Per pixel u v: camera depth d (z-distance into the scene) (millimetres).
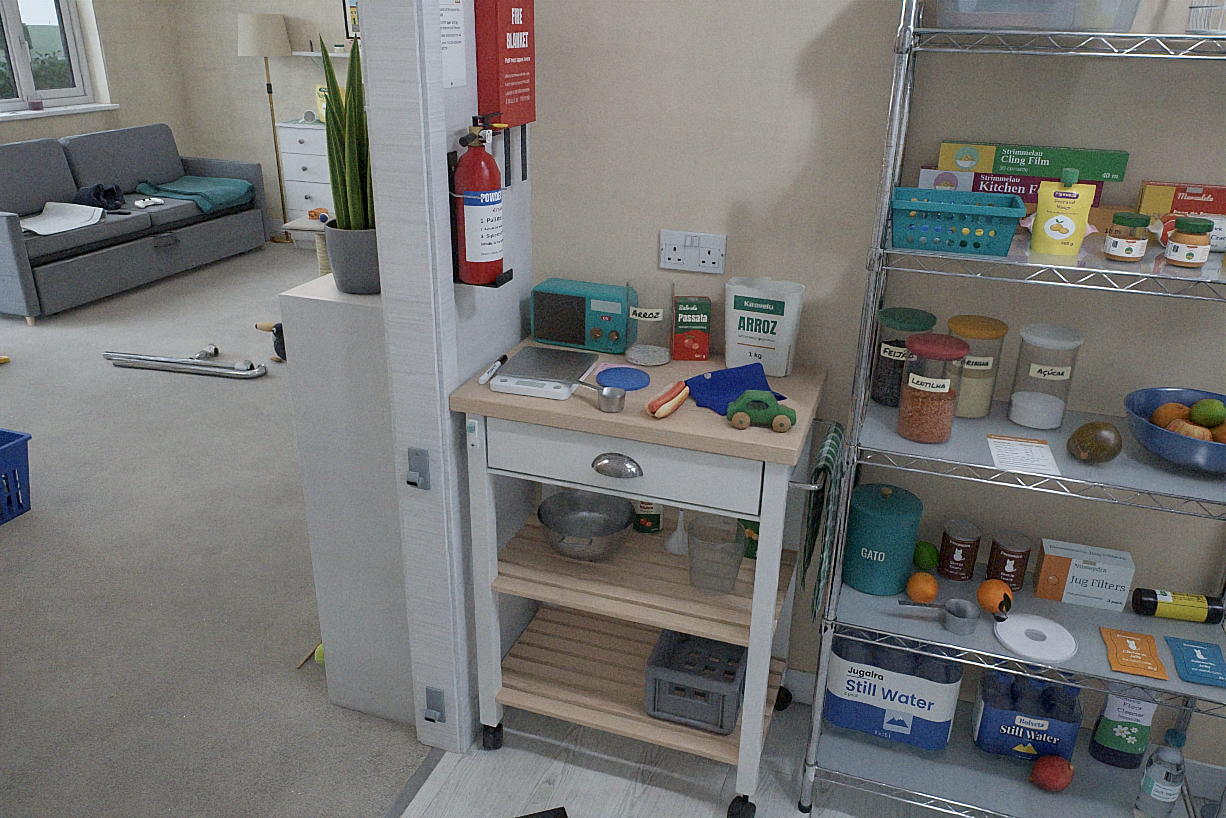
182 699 2322
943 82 1741
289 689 2363
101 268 5244
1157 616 1861
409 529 1965
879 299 1886
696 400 1819
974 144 1697
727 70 1860
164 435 3731
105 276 5278
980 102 1733
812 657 2296
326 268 4574
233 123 6882
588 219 2072
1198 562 1907
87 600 2697
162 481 3374
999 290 1842
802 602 2248
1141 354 1799
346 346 1901
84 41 6195
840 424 1953
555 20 1936
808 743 1962
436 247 1705
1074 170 1489
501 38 1751
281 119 6736
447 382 1817
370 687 2249
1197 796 2086
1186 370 1783
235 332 4912
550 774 2116
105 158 5872
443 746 2174
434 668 2090
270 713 2282
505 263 2022
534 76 1912
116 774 2093
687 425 1708
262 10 6470
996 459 1645
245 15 6152
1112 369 1826
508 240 2020
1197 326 1750
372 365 1897
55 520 3108
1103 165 1633
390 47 1585
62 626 2583
